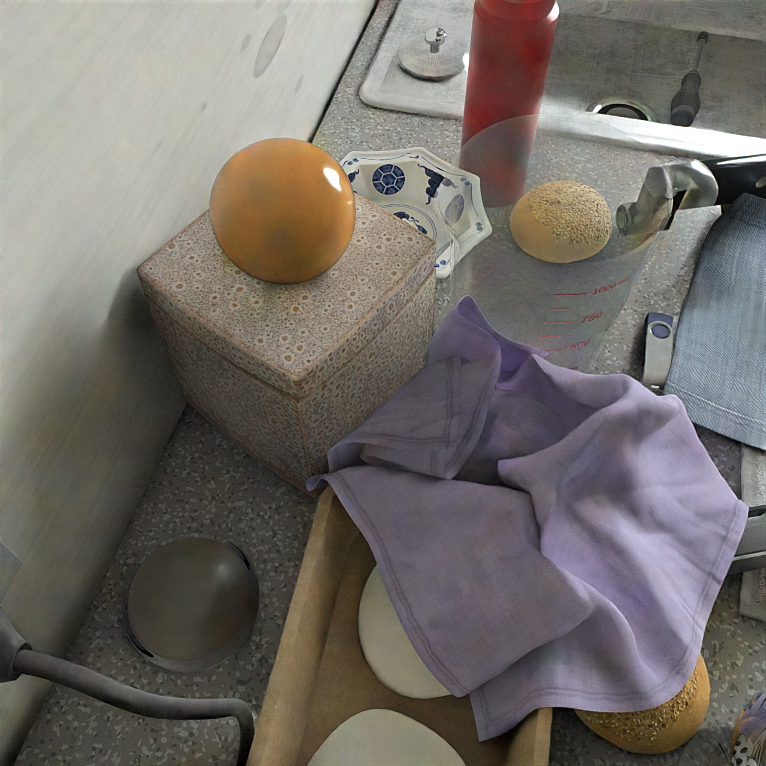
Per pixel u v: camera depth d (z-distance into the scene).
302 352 0.378
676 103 0.915
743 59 1.003
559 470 0.392
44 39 0.311
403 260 0.412
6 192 0.308
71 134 0.341
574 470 0.395
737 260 0.573
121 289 0.413
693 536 0.426
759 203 0.577
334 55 0.695
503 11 0.482
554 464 0.391
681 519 0.433
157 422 0.493
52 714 0.407
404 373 0.467
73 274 0.366
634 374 0.525
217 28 0.458
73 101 0.338
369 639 0.410
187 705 0.266
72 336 0.376
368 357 0.414
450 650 0.394
